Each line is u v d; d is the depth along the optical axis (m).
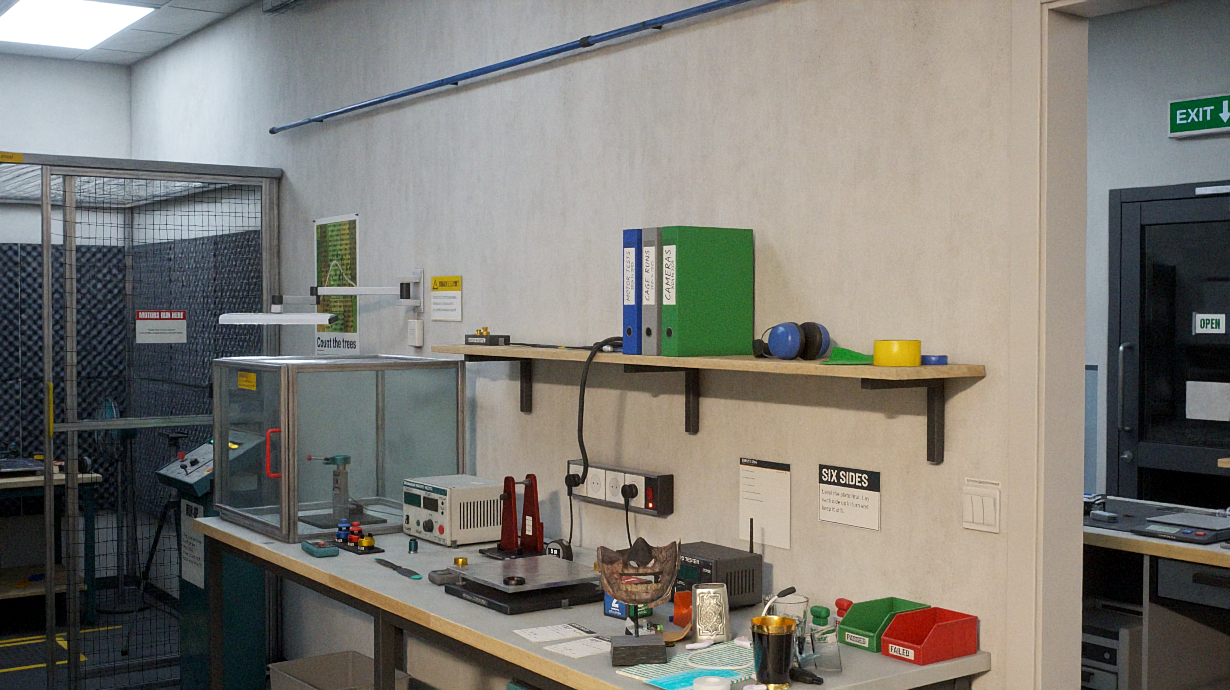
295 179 5.566
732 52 3.309
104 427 5.271
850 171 2.990
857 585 2.990
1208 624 3.953
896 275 2.883
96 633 6.446
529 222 4.085
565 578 3.111
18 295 7.138
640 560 2.539
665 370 3.359
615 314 3.727
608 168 3.745
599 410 3.797
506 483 3.682
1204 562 3.599
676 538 3.519
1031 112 2.580
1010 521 2.634
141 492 7.352
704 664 2.579
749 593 3.079
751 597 3.082
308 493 5.500
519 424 4.149
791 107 3.141
